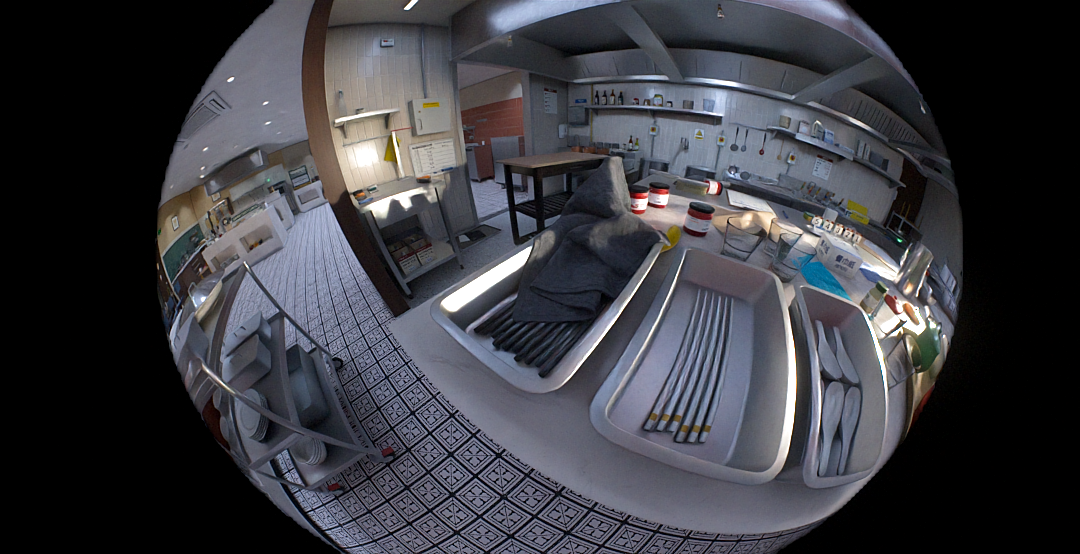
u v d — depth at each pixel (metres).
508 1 0.732
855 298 0.238
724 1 0.309
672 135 2.450
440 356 0.227
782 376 0.127
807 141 1.289
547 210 1.709
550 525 0.344
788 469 0.056
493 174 4.752
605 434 0.112
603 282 0.308
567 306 0.285
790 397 0.102
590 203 0.390
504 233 2.372
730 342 0.221
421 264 1.522
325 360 0.785
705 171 1.971
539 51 1.876
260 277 1.512
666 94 2.161
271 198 2.525
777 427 0.087
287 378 0.340
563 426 0.163
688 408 0.164
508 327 0.266
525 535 0.292
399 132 1.446
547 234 0.352
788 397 0.103
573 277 0.330
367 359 0.969
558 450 0.141
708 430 0.133
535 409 0.179
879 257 0.360
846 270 0.301
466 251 2.060
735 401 0.158
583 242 0.351
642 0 0.491
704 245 0.449
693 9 0.738
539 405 0.183
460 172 2.141
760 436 0.096
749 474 0.060
